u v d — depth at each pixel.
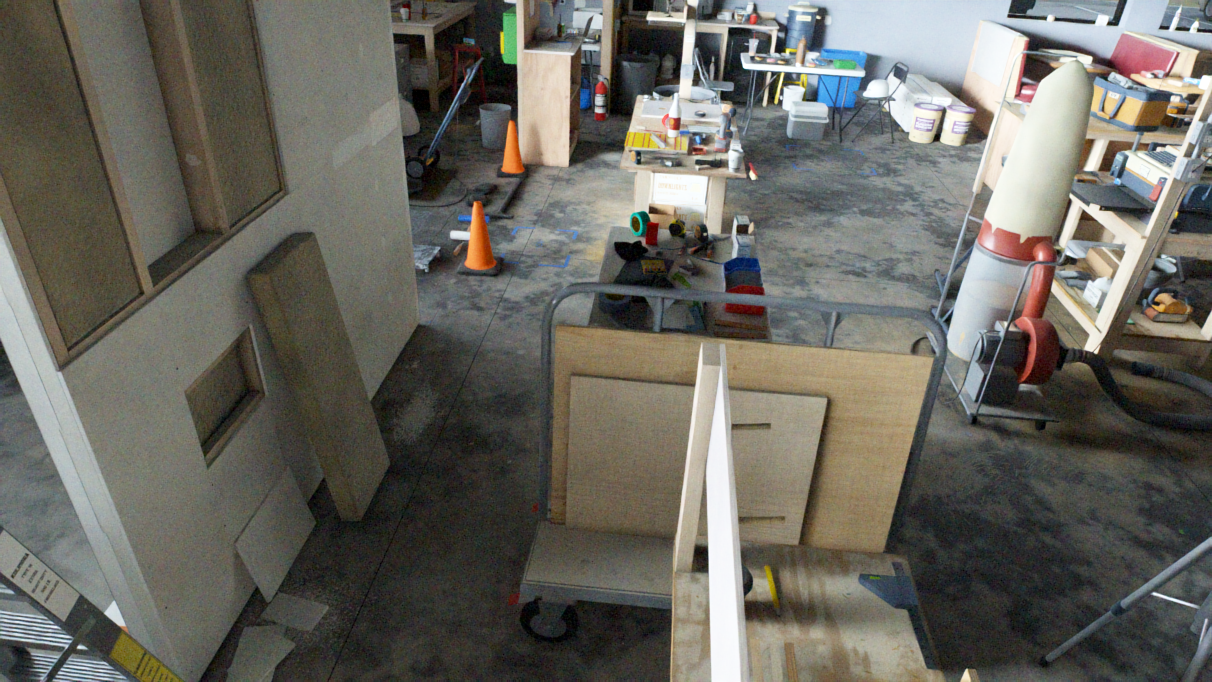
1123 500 3.349
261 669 2.430
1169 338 4.256
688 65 6.016
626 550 2.555
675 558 1.865
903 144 8.068
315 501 3.129
